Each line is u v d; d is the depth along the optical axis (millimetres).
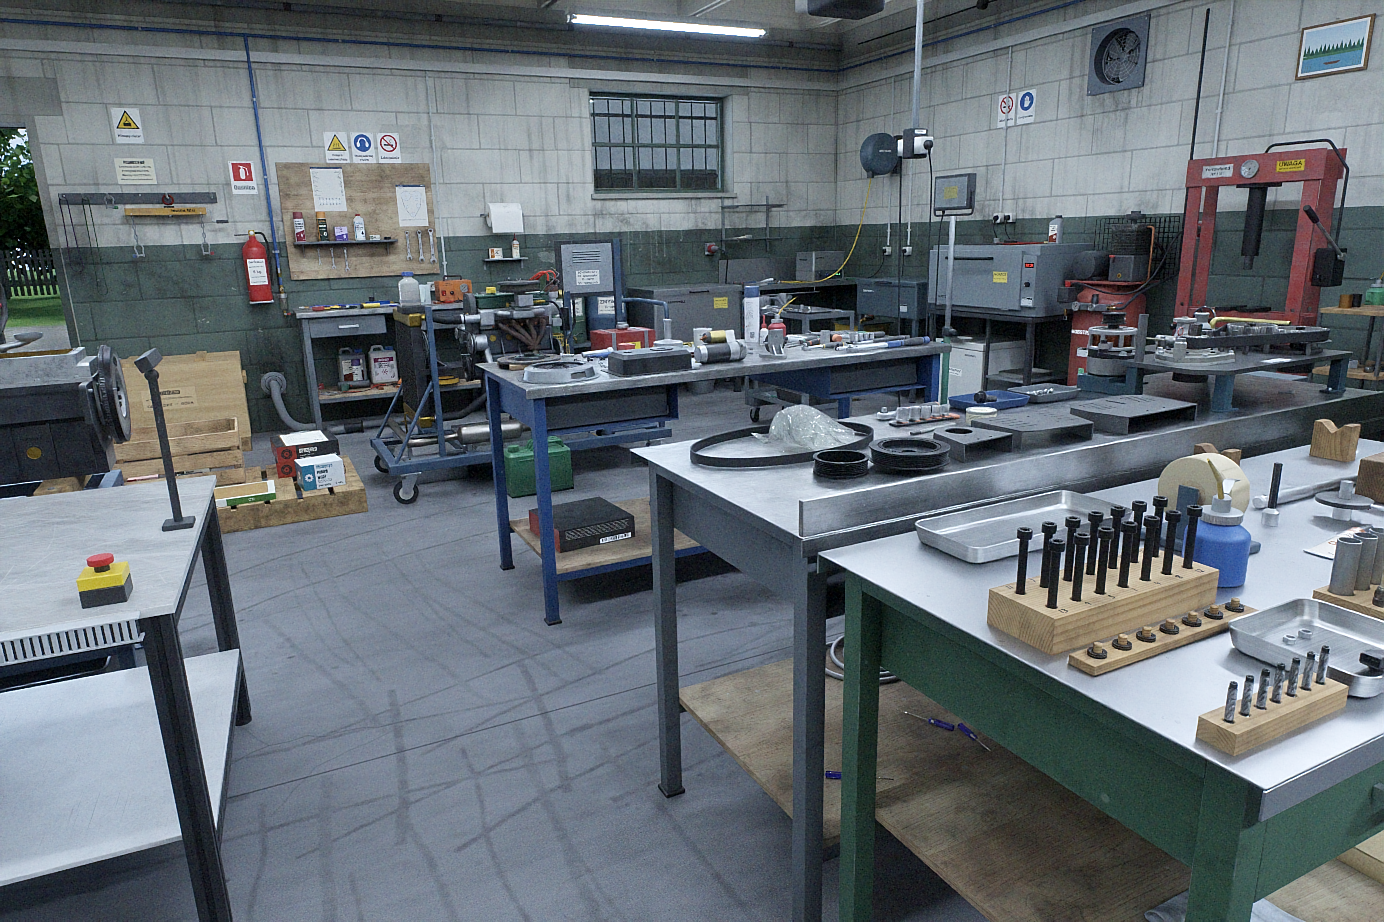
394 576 3559
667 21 5989
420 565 3671
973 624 1064
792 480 1662
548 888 1829
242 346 6204
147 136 5695
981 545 1313
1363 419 1995
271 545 3972
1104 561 1021
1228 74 4838
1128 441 1645
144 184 5746
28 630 1435
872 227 7710
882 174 7176
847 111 7798
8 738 2018
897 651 1289
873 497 1397
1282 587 1142
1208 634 1013
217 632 2404
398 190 6419
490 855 1932
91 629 1451
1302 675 880
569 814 2061
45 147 5476
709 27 6151
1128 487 1588
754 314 3764
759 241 7859
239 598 3385
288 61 5919
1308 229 4199
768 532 1501
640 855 1918
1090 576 1083
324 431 4934
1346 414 1959
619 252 5416
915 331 6578
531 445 4625
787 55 7584
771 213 7853
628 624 3055
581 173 7011
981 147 6480
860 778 1365
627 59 6935
